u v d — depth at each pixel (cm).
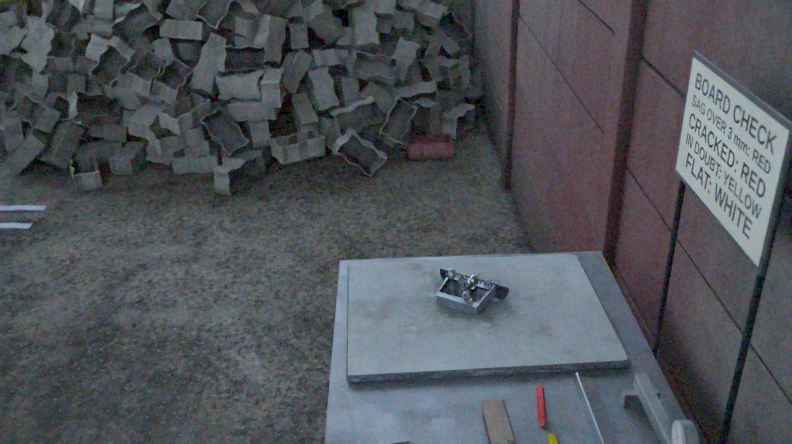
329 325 312.6
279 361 292.9
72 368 292.8
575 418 147.8
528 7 348.9
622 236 218.6
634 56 198.7
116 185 439.7
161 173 452.6
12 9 601.8
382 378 158.6
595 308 176.6
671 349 182.7
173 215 404.0
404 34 511.2
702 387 164.8
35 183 445.8
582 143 259.5
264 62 480.3
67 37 465.5
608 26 228.6
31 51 468.9
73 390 281.4
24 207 402.4
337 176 441.0
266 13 463.4
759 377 138.5
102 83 450.1
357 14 480.8
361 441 143.7
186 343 304.7
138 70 442.5
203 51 446.6
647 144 194.3
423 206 404.1
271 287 339.2
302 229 385.8
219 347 301.8
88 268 358.5
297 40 464.4
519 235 373.5
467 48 614.5
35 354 301.2
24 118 460.7
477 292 181.9
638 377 148.0
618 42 203.8
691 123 137.5
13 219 405.7
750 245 116.5
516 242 367.5
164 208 411.6
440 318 175.0
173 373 288.4
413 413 150.5
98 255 369.0
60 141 453.3
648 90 192.0
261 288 338.7
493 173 437.9
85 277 351.4
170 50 455.4
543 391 153.6
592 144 246.8
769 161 109.6
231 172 434.9
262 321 316.5
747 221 117.2
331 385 158.7
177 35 459.3
